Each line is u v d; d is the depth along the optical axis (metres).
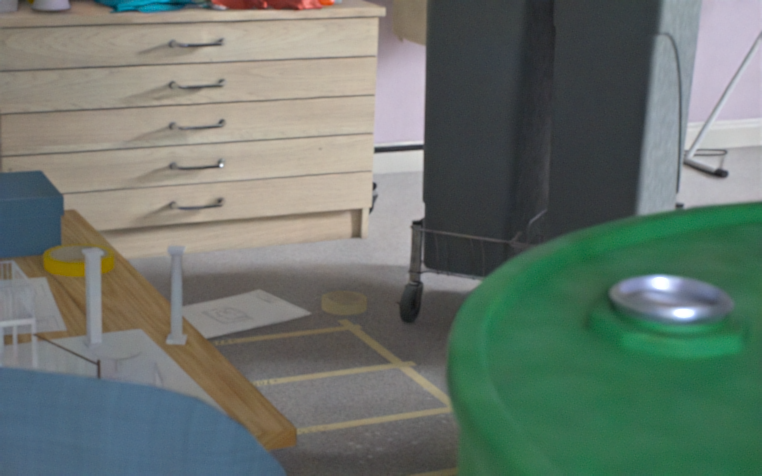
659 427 0.536
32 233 2.161
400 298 3.503
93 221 3.649
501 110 3.154
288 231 3.904
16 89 3.483
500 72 3.130
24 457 0.722
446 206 3.267
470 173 3.220
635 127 3.045
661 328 0.614
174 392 0.709
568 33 3.046
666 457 0.511
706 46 5.094
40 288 2.018
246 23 3.662
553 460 0.506
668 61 3.097
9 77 3.468
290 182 3.831
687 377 0.585
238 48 3.672
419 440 2.710
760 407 0.557
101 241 2.251
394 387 2.957
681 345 0.604
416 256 3.303
